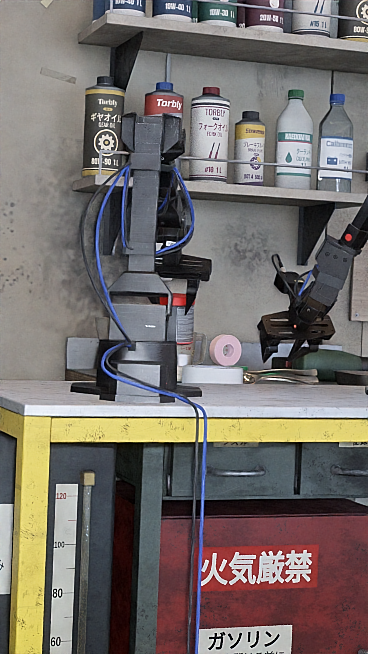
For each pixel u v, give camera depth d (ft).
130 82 9.551
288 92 9.662
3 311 9.298
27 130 9.313
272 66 9.914
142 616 7.698
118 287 6.609
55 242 9.406
